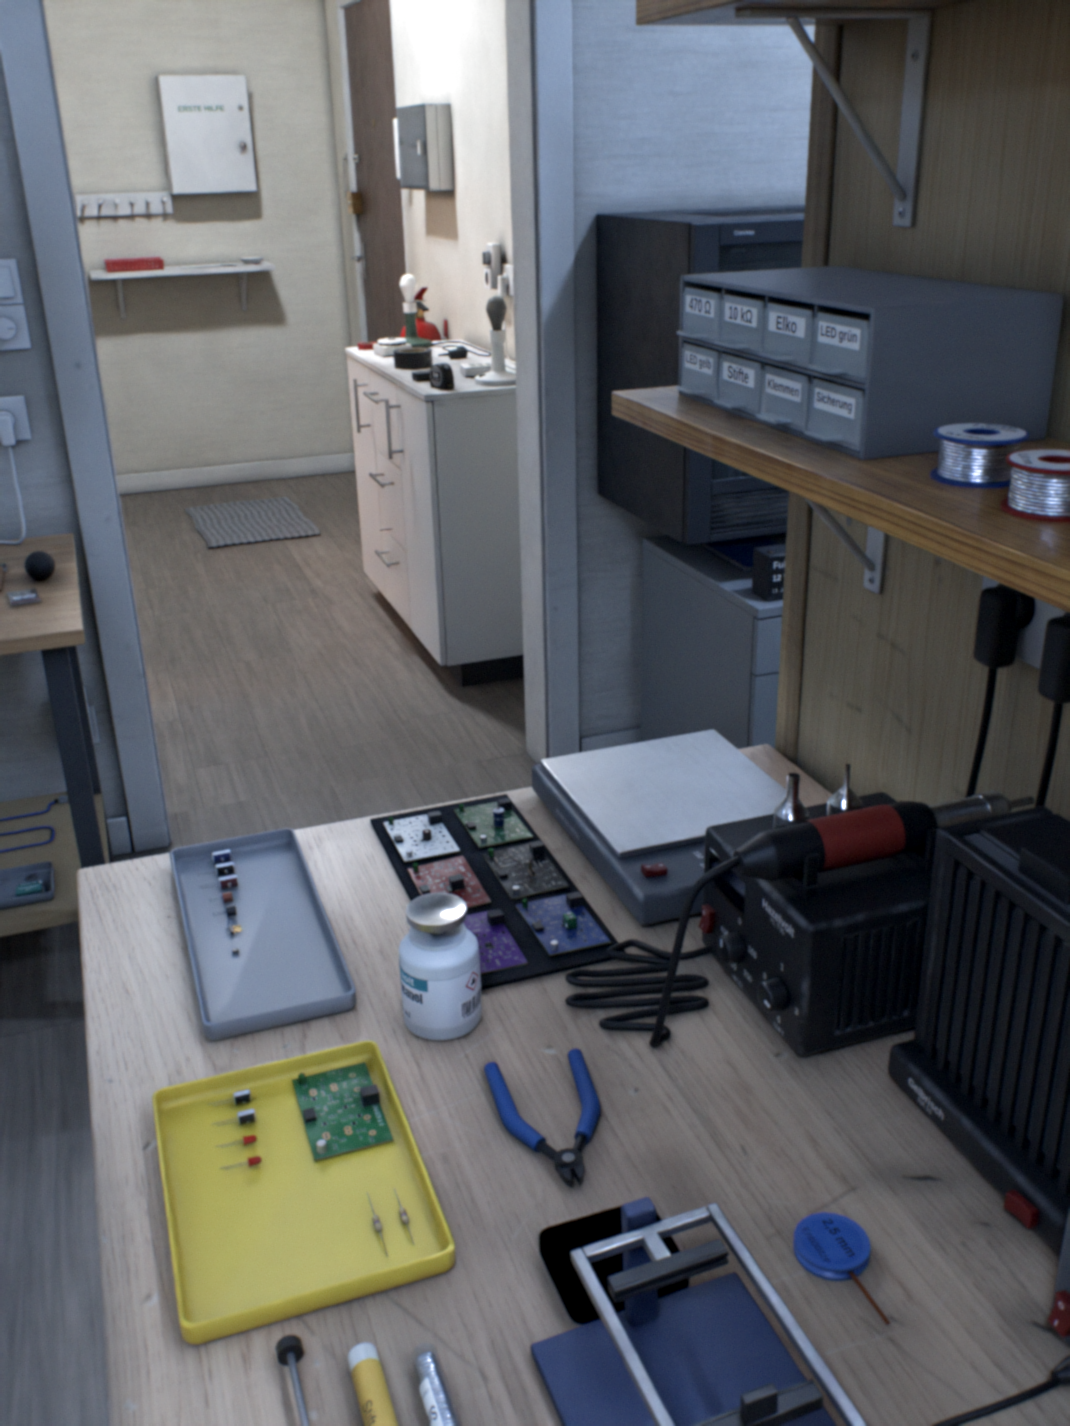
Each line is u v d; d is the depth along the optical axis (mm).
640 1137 814
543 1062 883
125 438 5985
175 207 5700
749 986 925
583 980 959
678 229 2399
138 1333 687
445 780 3211
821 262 1128
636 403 1067
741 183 2829
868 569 1123
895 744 1141
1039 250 883
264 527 5430
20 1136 2075
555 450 2896
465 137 4058
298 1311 691
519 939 1014
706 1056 884
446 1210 762
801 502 1221
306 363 6132
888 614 1121
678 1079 863
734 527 2604
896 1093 845
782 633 1294
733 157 2802
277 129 5721
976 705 1024
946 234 971
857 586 1160
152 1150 814
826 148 1094
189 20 5456
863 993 872
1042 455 724
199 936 1032
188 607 4506
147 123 5544
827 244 1120
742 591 2620
